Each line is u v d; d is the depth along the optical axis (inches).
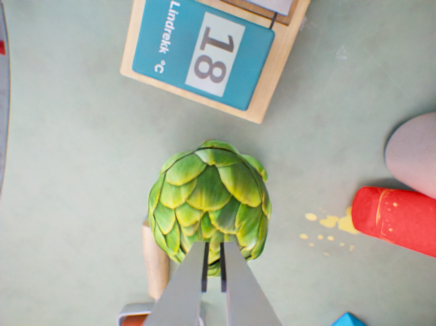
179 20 8.13
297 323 14.09
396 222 9.67
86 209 12.61
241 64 8.43
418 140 9.15
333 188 11.64
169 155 11.56
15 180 12.31
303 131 10.94
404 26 9.66
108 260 13.47
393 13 9.55
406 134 9.79
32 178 12.24
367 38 9.78
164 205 6.64
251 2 8.55
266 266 13.09
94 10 9.96
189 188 6.15
